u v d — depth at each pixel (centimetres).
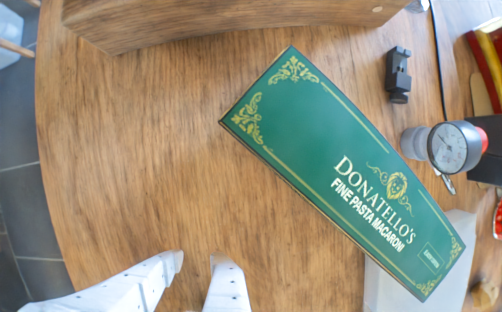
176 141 19.3
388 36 20.1
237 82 19.4
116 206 19.2
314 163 7.0
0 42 66.5
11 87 92.3
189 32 17.7
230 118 6.7
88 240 19.2
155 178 19.4
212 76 19.2
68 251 19.0
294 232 20.6
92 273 19.4
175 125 19.2
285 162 6.9
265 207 20.2
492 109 28.1
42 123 18.0
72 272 19.2
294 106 6.8
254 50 19.3
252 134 6.8
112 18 12.6
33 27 91.0
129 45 17.2
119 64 18.5
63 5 10.8
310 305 21.3
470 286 30.5
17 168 95.9
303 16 17.5
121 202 19.3
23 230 98.1
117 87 18.6
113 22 13.1
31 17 90.2
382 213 7.3
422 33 20.4
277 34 19.4
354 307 21.7
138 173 19.2
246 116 6.8
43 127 18.1
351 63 20.0
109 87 18.5
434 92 20.9
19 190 96.7
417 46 20.5
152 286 6.9
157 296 7.2
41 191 98.2
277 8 15.9
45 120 18.1
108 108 18.6
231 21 17.1
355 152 7.1
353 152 7.1
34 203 98.1
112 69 18.4
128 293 5.5
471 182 28.7
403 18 20.2
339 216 7.2
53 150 18.3
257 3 14.9
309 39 19.6
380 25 19.4
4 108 92.5
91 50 18.1
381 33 20.1
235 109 6.7
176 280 20.1
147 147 19.2
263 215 20.3
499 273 31.3
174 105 19.1
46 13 17.1
